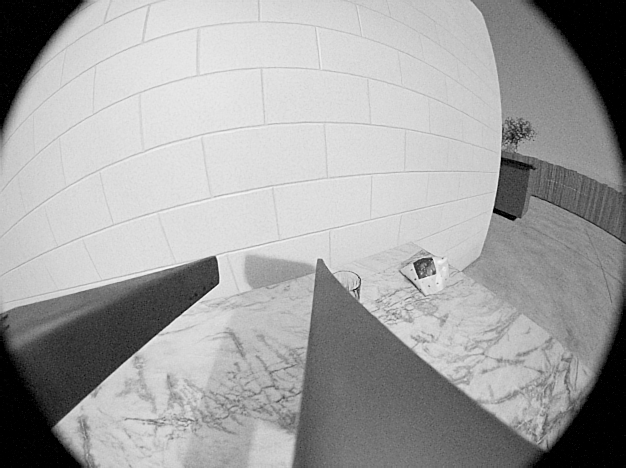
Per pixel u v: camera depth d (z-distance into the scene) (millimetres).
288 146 587
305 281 634
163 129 418
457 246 1306
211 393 282
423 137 764
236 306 537
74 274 395
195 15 268
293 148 595
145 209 482
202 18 286
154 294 60
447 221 1096
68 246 357
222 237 623
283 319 489
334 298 54
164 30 254
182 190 515
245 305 541
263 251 700
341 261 856
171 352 362
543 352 173
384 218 855
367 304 513
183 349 378
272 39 408
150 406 210
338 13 406
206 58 370
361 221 811
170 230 543
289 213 680
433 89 676
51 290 325
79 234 377
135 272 531
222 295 707
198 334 430
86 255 413
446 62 628
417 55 572
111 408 154
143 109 361
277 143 571
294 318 490
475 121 880
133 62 265
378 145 699
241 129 513
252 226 649
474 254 1599
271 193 630
